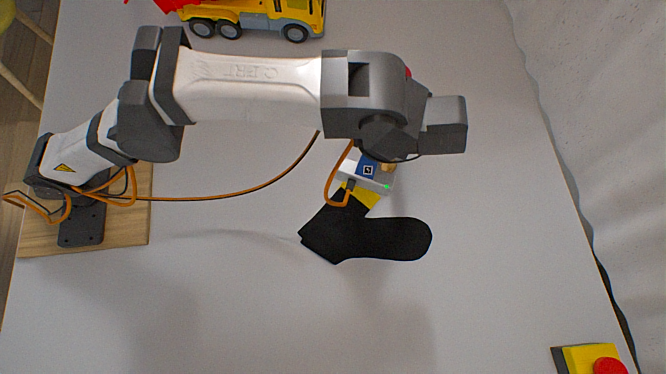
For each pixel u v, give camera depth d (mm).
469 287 636
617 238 607
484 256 654
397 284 637
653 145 540
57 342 604
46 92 771
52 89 774
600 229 654
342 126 373
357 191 692
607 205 625
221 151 725
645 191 555
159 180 703
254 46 815
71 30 828
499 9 854
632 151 575
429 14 849
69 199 581
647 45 527
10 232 1548
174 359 595
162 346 602
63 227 647
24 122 1730
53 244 646
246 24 782
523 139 736
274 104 358
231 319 616
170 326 612
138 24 835
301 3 721
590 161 661
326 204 684
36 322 615
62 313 620
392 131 366
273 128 744
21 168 1649
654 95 526
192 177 706
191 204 687
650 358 574
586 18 636
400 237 661
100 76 786
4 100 1771
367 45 817
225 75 349
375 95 348
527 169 714
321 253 644
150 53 356
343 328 612
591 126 640
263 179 705
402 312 621
